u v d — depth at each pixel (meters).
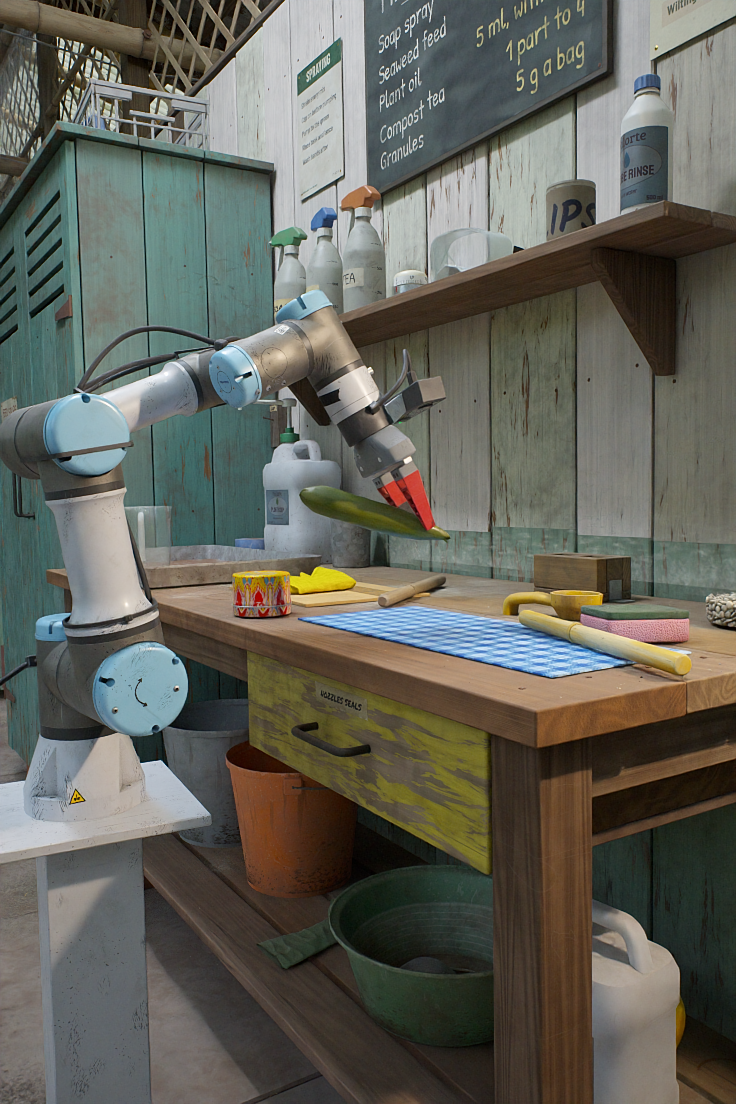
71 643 0.851
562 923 0.724
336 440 2.115
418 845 1.912
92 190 2.073
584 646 0.900
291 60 2.202
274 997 1.343
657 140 1.163
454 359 1.717
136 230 2.131
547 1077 0.723
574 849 0.727
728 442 1.218
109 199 2.095
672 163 1.182
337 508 1.008
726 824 1.253
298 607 1.268
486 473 1.654
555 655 0.855
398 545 1.915
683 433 1.279
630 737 0.777
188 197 2.194
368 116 1.894
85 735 0.947
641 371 1.337
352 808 1.710
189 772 1.894
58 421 0.790
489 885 1.449
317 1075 1.521
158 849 1.911
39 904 1.009
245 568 1.629
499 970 0.757
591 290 1.413
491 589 1.453
